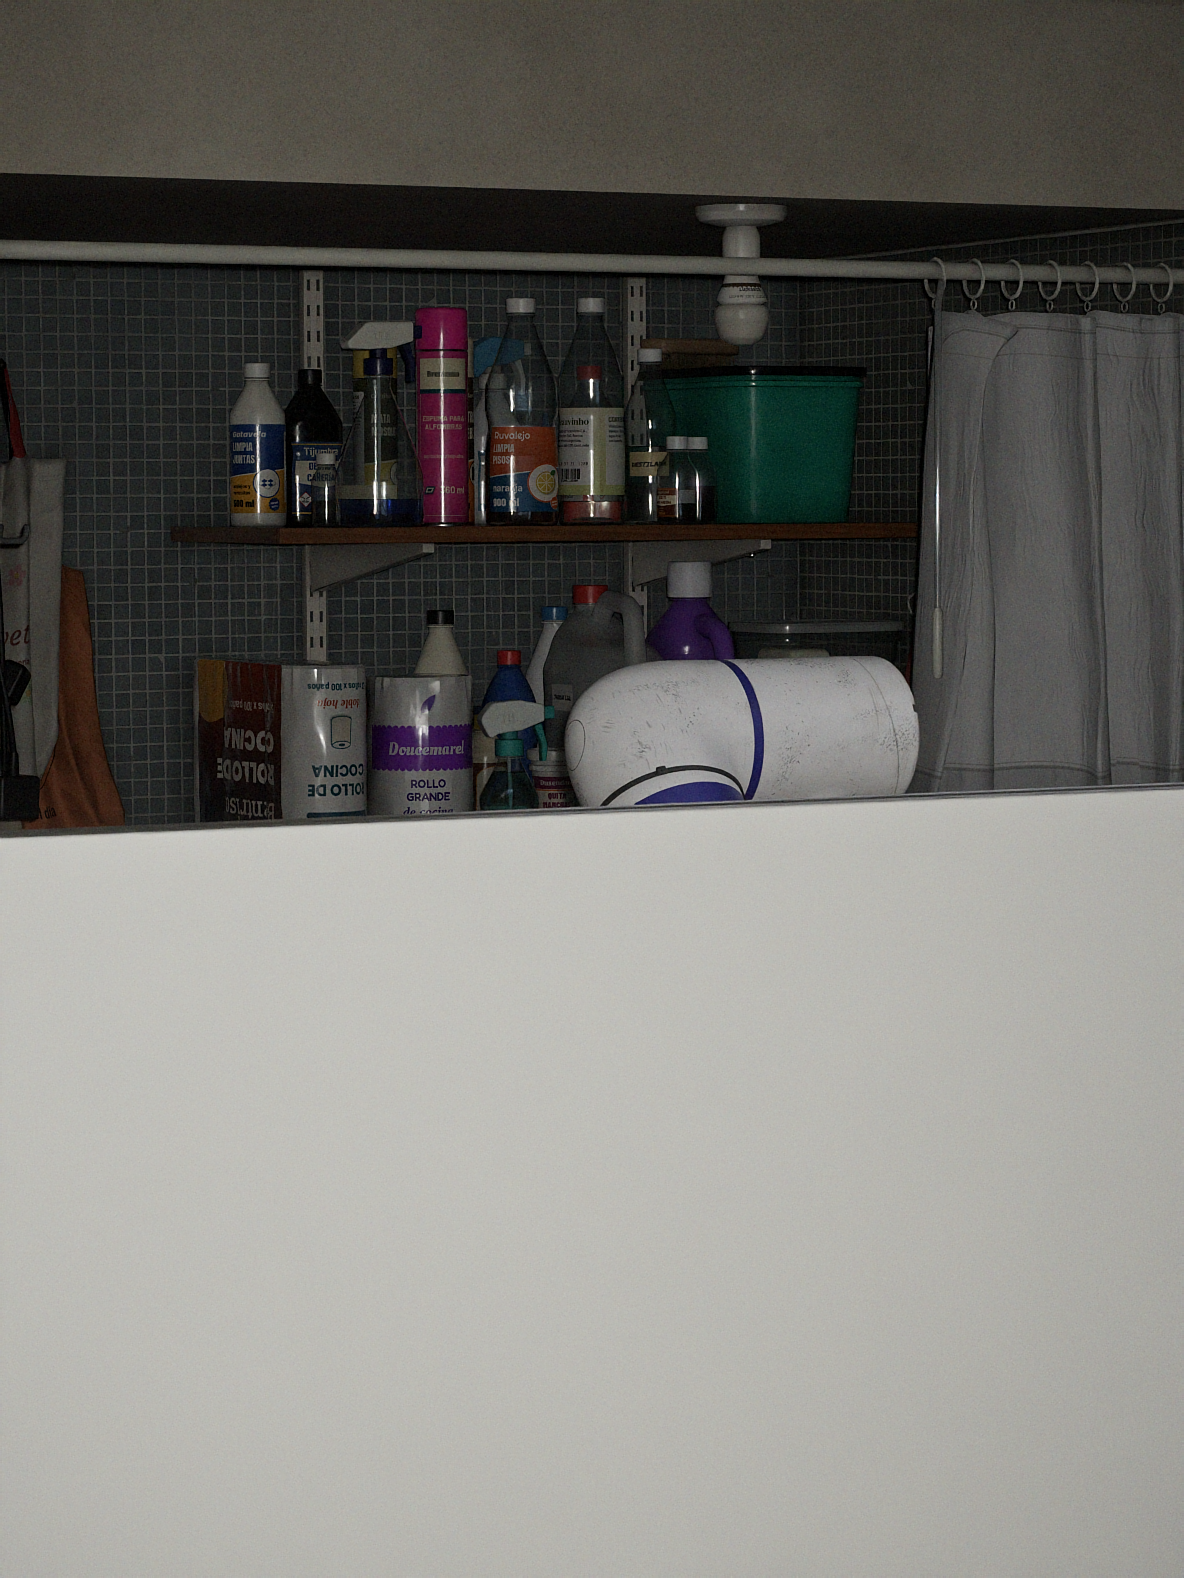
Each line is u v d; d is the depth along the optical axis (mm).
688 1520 2014
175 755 5126
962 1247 2072
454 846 1936
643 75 4224
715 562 5168
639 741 2975
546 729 5108
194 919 1882
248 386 4997
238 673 4944
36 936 1850
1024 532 4494
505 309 5287
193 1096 1888
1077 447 4457
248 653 5160
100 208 4418
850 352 5356
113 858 1864
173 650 5116
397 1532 1946
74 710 5027
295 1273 1915
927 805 2046
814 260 4369
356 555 5038
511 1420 1968
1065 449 4478
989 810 2062
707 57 4255
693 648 5102
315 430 5070
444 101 4127
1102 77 4469
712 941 1999
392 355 5119
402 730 4885
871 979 2039
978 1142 2072
